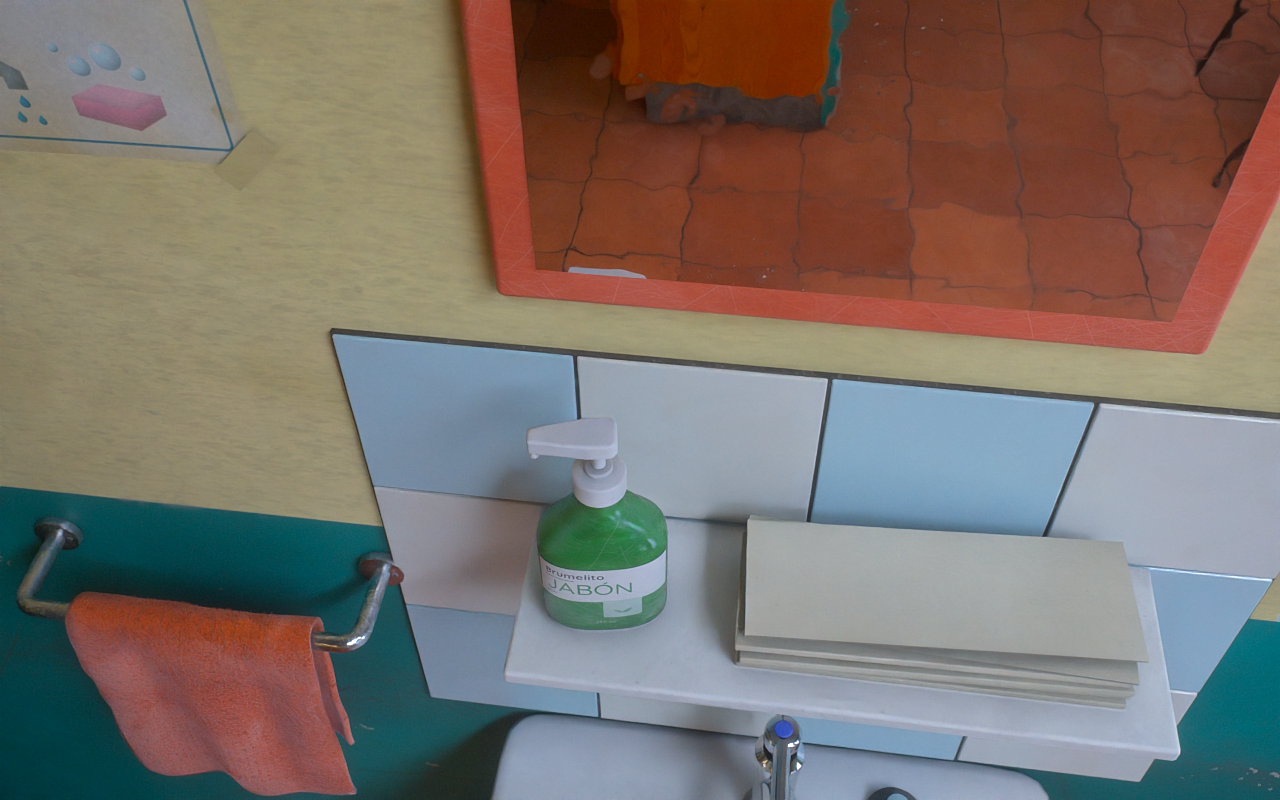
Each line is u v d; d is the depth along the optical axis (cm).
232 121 63.9
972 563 75.3
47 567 93.7
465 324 72.9
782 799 85.8
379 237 68.7
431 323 73.2
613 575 72.0
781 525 76.9
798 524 77.0
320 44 59.8
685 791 101.9
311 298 73.1
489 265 69.1
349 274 71.1
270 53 60.6
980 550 75.8
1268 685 89.3
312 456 84.7
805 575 74.8
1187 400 69.4
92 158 67.3
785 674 74.7
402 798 126.1
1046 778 104.2
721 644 76.1
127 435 85.9
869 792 101.6
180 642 89.2
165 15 59.6
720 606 78.0
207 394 81.2
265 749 100.0
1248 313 64.2
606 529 70.1
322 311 73.8
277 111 63.1
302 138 64.2
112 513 93.6
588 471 68.1
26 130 66.3
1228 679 89.4
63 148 66.9
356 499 87.8
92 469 89.6
